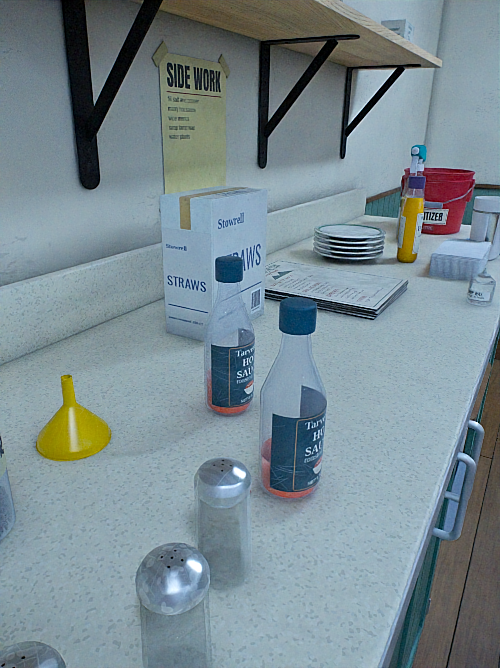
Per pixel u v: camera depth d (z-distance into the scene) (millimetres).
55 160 739
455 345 766
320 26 967
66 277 743
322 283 991
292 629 328
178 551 270
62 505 432
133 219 905
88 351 725
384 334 803
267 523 416
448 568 1500
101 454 500
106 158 822
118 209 868
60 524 411
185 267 734
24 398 599
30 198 716
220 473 332
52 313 734
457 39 2496
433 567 1081
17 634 322
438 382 653
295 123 1373
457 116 2601
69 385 494
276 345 756
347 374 670
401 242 1220
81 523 413
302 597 351
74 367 677
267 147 1254
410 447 519
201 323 753
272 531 408
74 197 782
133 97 846
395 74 1549
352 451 511
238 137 1145
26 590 353
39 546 390
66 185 765
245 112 1149
